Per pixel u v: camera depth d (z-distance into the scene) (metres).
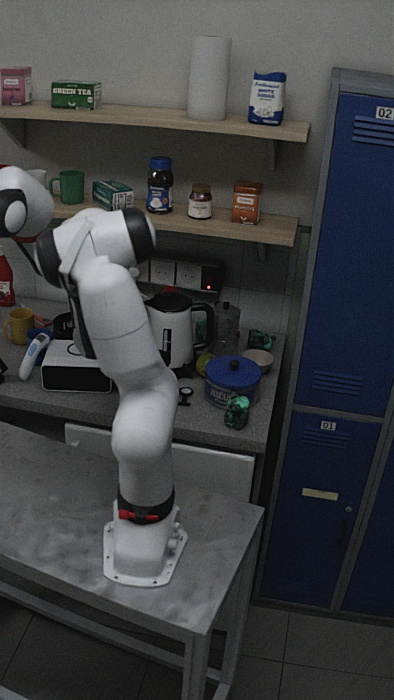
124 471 1.214
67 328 2.070
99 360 1.101
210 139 1.891
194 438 1.688
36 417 1.821
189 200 1.857
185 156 1.932
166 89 1.839
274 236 1.784
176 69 1.803
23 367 1.798
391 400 1.694
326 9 1.636
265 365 1.884
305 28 1.674
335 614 2.187
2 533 1.329
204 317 2.191
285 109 1.801
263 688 1.944
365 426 1.751
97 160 1.994
